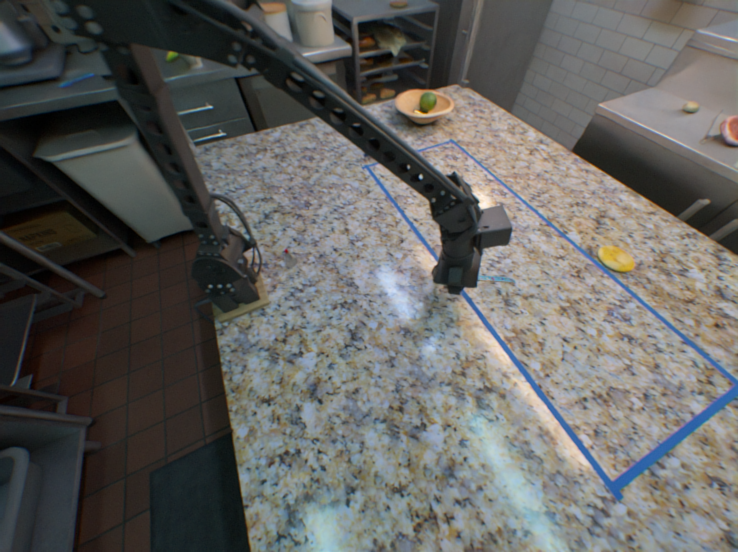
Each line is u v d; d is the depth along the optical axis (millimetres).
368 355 581
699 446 484
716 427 500
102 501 1048
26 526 869
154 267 1690
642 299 654
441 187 405
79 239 1606
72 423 1035
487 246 501
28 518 881
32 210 1487
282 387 546
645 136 900
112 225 1563
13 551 815
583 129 1756
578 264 715
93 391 1277
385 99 1794
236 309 632
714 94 934
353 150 1030
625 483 454
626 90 1495
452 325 619
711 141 837
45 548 868
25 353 1384
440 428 503
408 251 745
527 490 450
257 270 696
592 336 602
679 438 490
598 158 1058
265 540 418
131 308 1527
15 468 883
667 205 924
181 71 1181
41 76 1100
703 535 418
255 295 628
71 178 1288
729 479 457
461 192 385
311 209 844
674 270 702
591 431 498
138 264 1704
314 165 977
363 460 476
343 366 569
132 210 1502
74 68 1210
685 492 447
